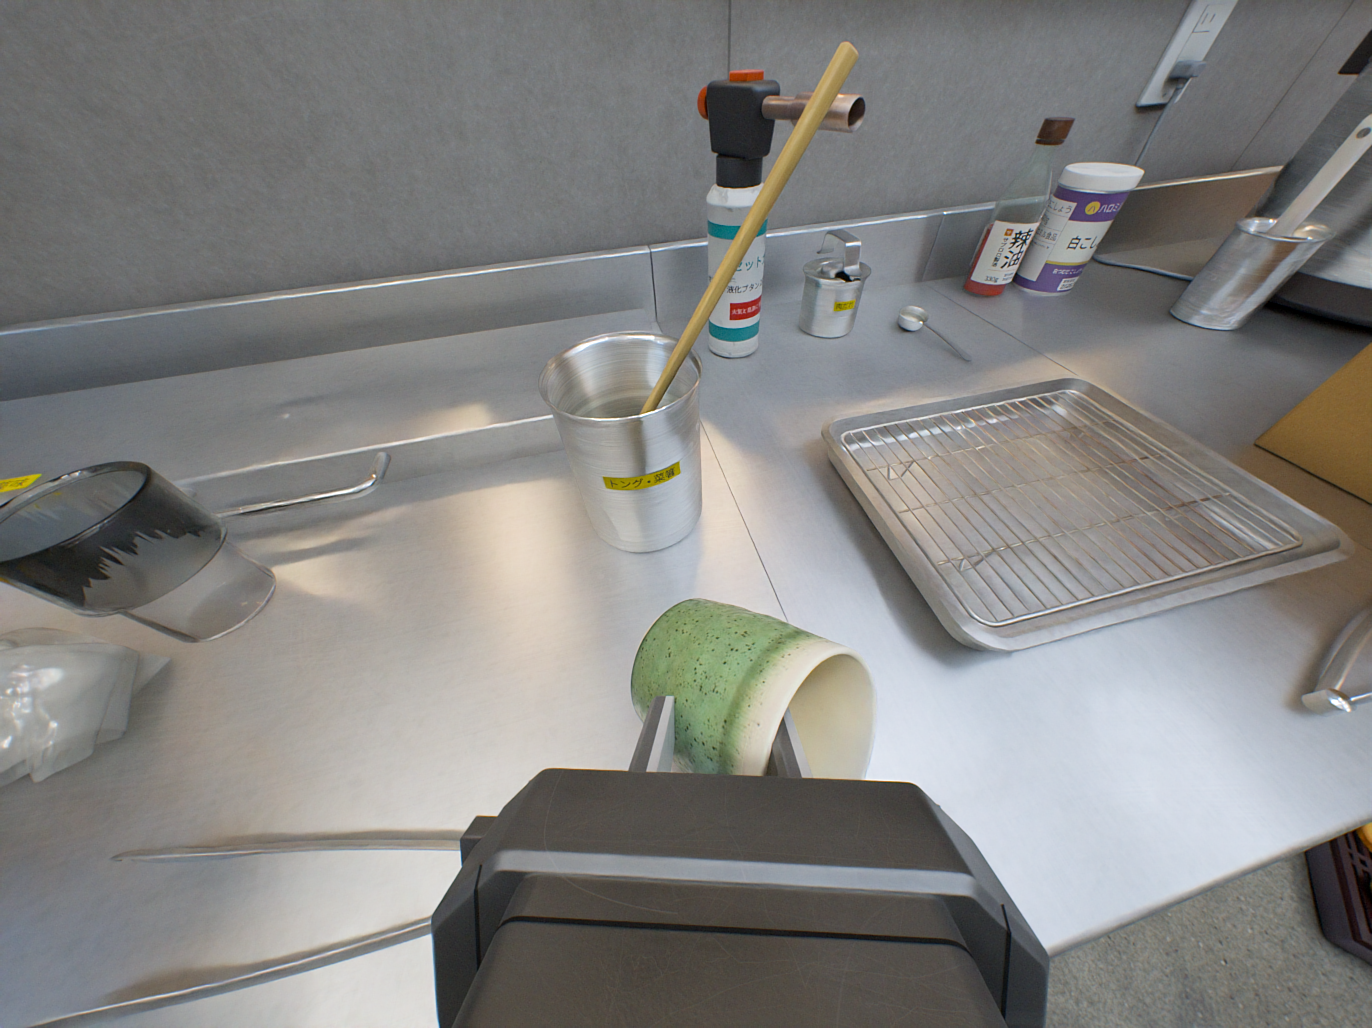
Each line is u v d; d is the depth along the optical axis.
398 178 0.467
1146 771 0.229
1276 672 0.261
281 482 0.377
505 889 0.080
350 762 0.247
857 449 0.416
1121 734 0.241
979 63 0.523
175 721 0.267
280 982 0.189
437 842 0.204
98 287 0.469
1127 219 0.707
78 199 0.420
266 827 0.228
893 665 0.273
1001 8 0.491
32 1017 0.185
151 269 0.469
